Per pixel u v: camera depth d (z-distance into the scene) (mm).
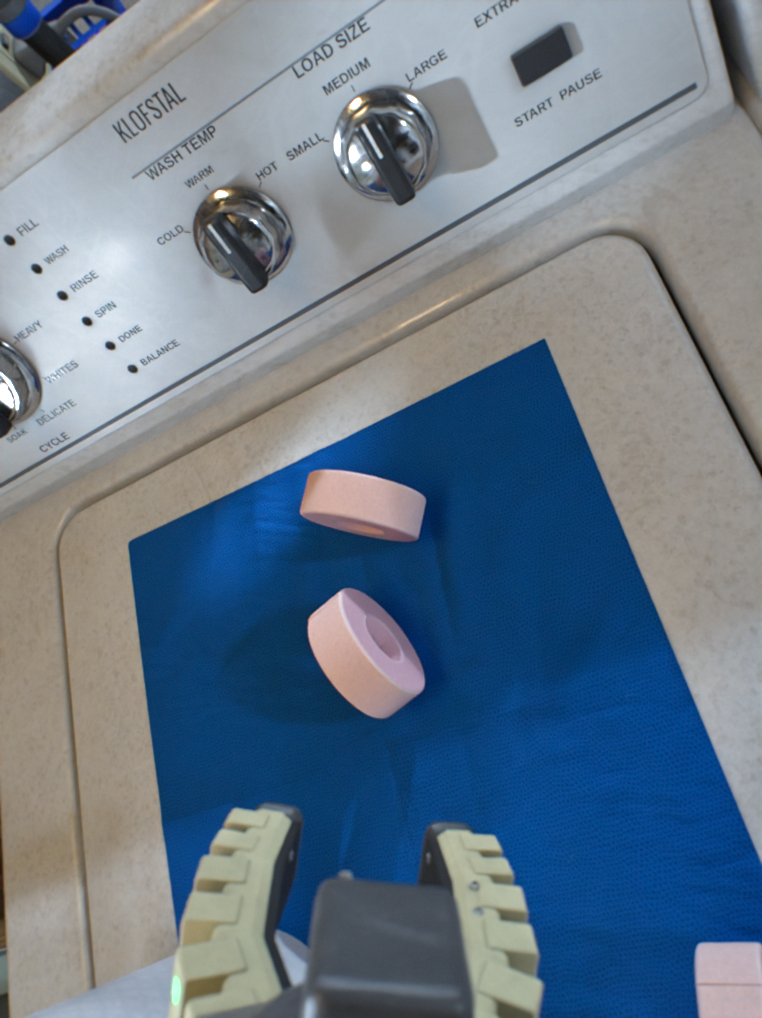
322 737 435
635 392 406
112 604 536
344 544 461
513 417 433
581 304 434
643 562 381
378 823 407
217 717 471
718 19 429
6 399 508
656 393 401
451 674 410
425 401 462
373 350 504
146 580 526
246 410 535
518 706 389
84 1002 312
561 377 427
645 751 358
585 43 394
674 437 391
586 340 426
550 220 462
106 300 485
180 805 466
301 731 442
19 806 532
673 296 429
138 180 436
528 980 149
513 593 406
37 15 521
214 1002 132
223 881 167
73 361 514
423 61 398
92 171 432
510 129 422
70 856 500
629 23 389
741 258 403
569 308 437
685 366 399
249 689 465
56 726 536
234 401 540
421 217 454
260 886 168
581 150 429
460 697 404
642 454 396
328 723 435
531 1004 142
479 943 159
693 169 429
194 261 469
